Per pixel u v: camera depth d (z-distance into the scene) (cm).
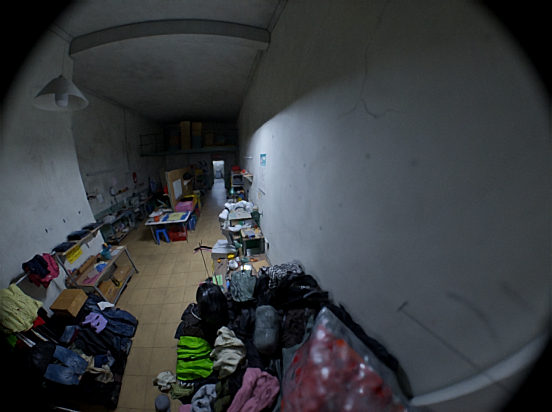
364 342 55.1
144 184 513.6
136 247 304.2
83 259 123.4
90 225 140.9
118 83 175.5
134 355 93.9
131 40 74.6
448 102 22.0
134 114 374.2
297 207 140.0
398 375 36.5
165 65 185.0
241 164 563.7
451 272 28.4
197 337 108.7
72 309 58.9
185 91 334.7
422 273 38.8
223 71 262.3
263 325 93.2
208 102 462.4
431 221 36.3
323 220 102.7
